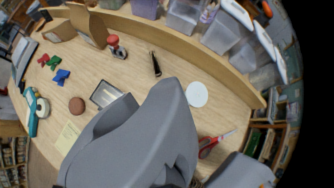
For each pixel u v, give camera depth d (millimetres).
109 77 341
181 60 331
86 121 321
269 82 163
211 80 309
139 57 345
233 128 266
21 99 373
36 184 1010
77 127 320
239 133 257
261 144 643
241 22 130
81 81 349
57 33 325
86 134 72
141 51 349
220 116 283
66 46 390
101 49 354
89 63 359
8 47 2075
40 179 1046
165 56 339
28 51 364
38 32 459
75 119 325
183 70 324
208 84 308
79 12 224
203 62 278
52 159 301
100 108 310
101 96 316
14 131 868
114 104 102
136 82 330
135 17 275
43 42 424
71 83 352
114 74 342
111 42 255
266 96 760
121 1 354
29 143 1209
